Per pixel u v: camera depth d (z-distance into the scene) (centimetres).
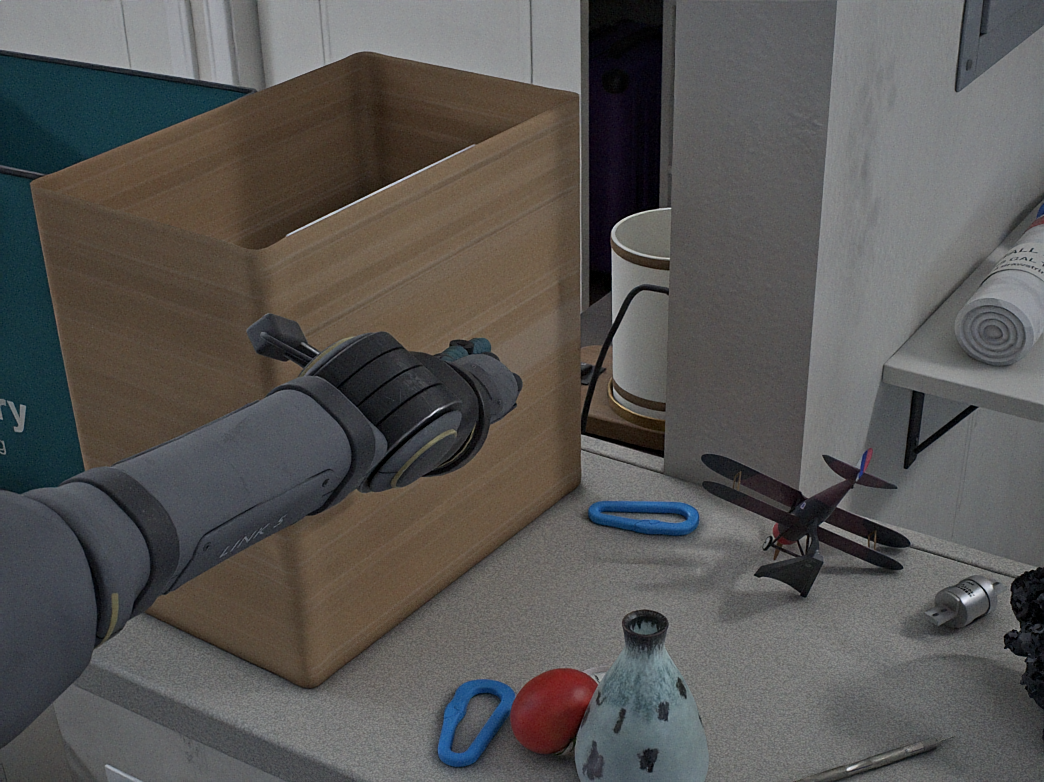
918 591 113.7
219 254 90.8
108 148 130.6
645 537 120.2
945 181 130.9
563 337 117.8
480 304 107.8
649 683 90.4
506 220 107.3
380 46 314.7
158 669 108.0
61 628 57.7
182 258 92.9
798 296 113.7
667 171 324.5
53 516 58.1
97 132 130.3
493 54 301.5
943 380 128.2
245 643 107.6
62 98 130.4
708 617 111.7
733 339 118.4
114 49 350.0
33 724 187.9
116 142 129.9
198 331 95.1
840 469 109.2
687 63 109.7
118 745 171.9
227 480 65.2
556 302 115.5
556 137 109.1
